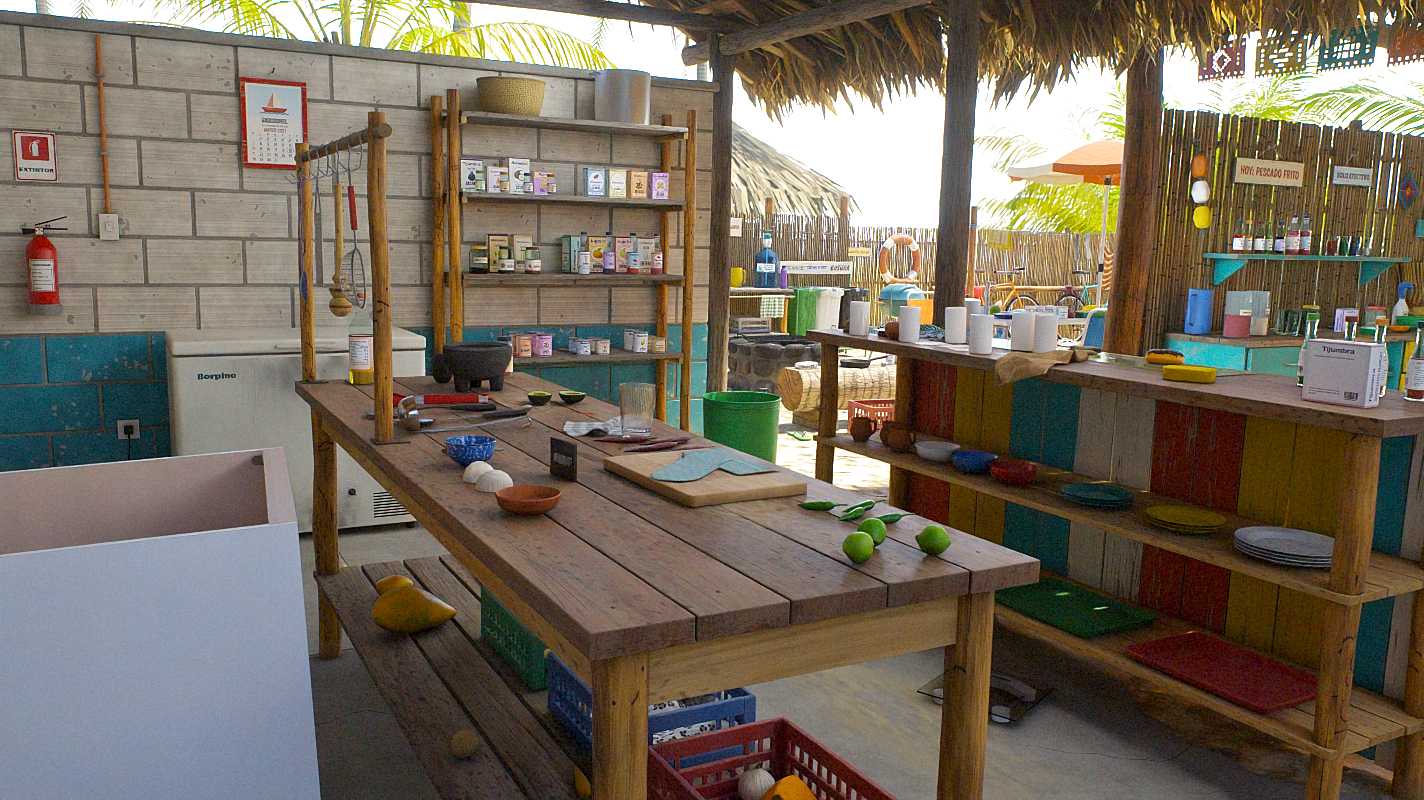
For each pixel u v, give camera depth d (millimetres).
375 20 8940
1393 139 6200
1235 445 3083
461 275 5058
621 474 2095
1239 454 3074
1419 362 2533
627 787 1375
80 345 4672
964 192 4379
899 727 2995
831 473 4168
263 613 1569
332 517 3314
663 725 2100
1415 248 6469
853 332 3949
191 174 4779
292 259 5028
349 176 2369
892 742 2904
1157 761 2833
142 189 4702
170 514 2036
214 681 1557
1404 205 6295
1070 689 3279
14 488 1931
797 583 1478
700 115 5909
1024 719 3065
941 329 4127
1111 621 3231
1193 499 3214
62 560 1458
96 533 1993
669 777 1878
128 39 4592
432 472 2098
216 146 4810
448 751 2226
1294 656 2960
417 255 5297
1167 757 2857
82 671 1488
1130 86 5216
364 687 3171
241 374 4409
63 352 4646
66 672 1481
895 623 1576
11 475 1926
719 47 5947
